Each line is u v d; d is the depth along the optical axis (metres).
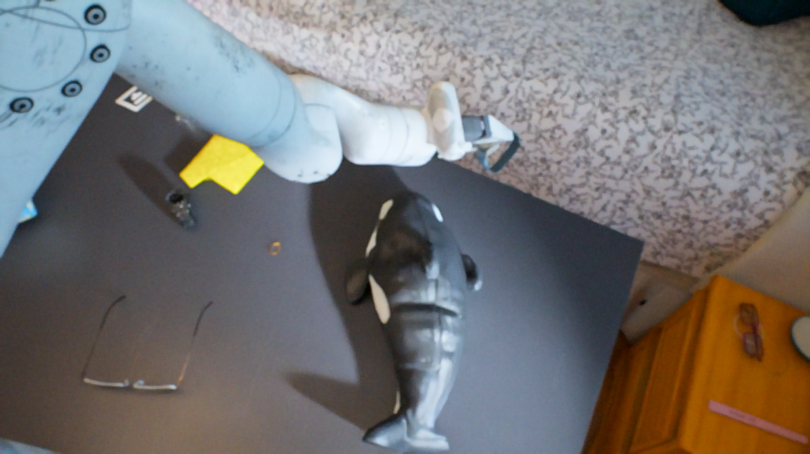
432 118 0.539
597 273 0.755
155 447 0.597
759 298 0.978
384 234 0.704
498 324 0.702
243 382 0.646
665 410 0.959
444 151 0.531
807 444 0.815
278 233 0.786
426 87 1.099
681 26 1.102
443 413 0.629
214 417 0.619
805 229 0.858
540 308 0.718
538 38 1.049
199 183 0.843
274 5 1.171
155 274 0.737
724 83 0.977
